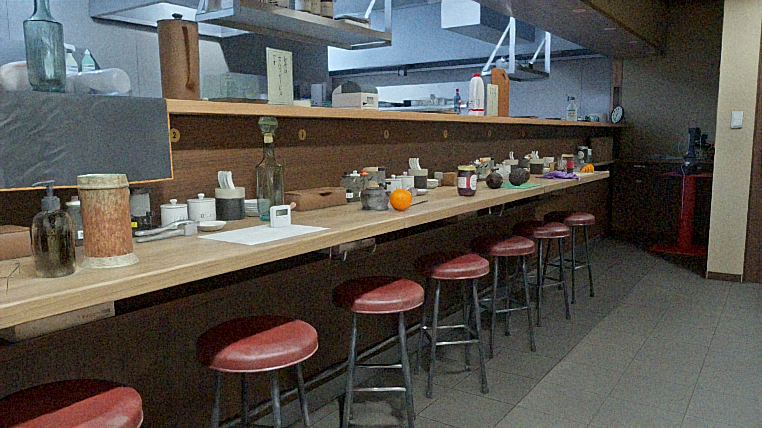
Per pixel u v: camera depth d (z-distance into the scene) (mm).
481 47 6549
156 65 4659
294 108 2005
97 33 4245
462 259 2525
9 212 1402
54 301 987
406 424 2277
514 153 3992
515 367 2826
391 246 2434
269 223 1764
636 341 3164
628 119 6471
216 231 1623
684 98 6134
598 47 5626
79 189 1175
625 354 2979
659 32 5852
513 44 4255
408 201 2013
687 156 5555
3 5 3725
